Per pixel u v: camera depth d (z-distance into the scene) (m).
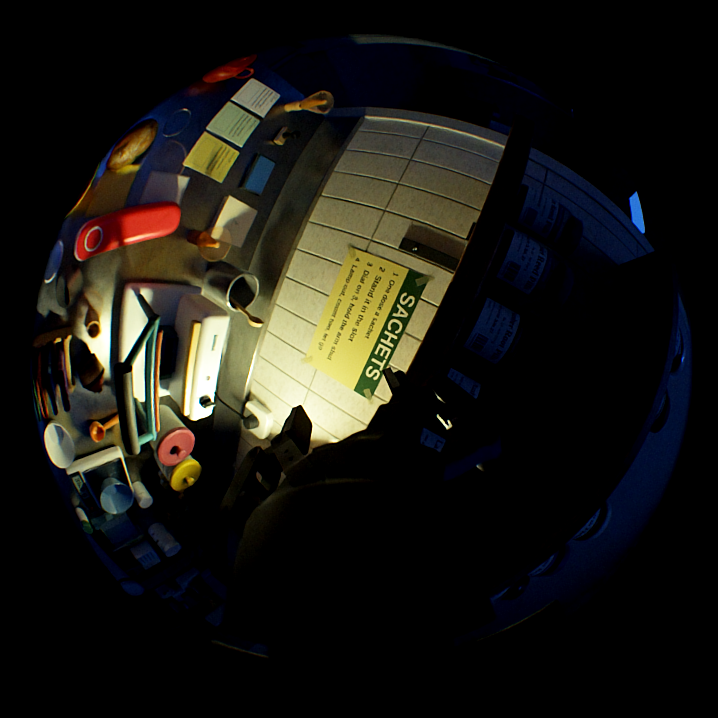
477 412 0.094
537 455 0.372
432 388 0.126
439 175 0.370
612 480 0.153
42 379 0.085
